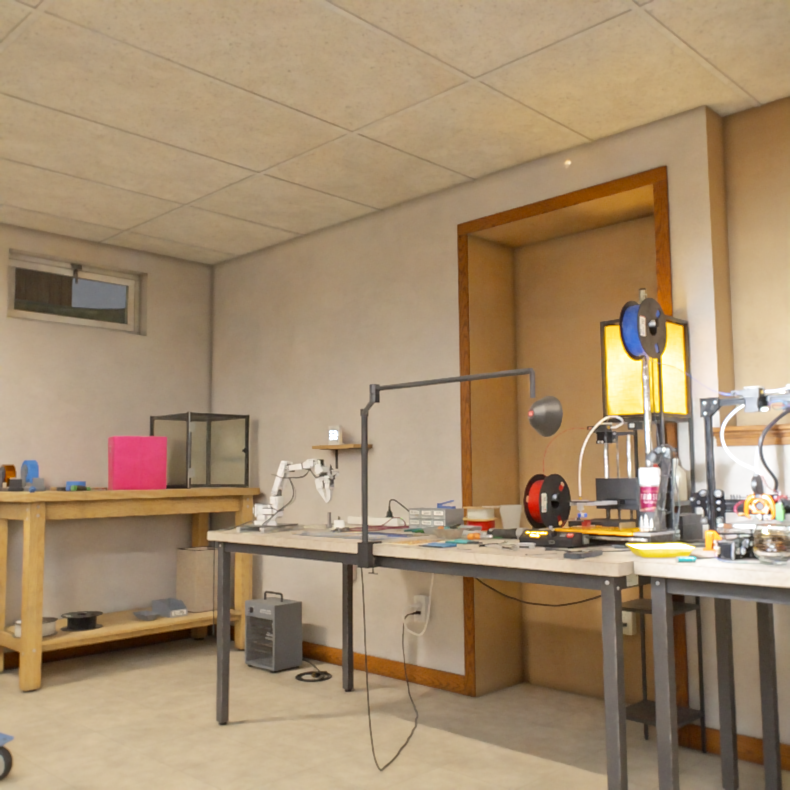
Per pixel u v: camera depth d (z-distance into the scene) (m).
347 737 3.053
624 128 3.207
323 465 3.234
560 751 2.877
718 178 3.046
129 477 4.276
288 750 2.916
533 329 3.906
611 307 3.621
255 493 4.649
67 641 3.864
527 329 3.931
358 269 4.276
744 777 2.617
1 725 3.242
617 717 2.033
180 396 5.017
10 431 4.287
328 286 4.437
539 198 3.498
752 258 3.002
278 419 4.677
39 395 4.407
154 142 3.287
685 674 2.921
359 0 2.321
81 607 4.488
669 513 2.407
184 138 3.261
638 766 2.724
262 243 4.757
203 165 3.548
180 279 5.074
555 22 2.445
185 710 3.423
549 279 3.859
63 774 2.703
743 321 3.012
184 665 4.232
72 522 4.486
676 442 2.995
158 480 4.333
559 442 3.769
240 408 4.944
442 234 3.877
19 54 2.599
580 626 3.637
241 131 3.200
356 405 4.226
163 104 2.960
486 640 3.655
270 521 3.264
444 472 3.782
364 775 2.668
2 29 2.453
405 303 4.022
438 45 2.570
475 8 2.366
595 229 3.701
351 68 2.710
